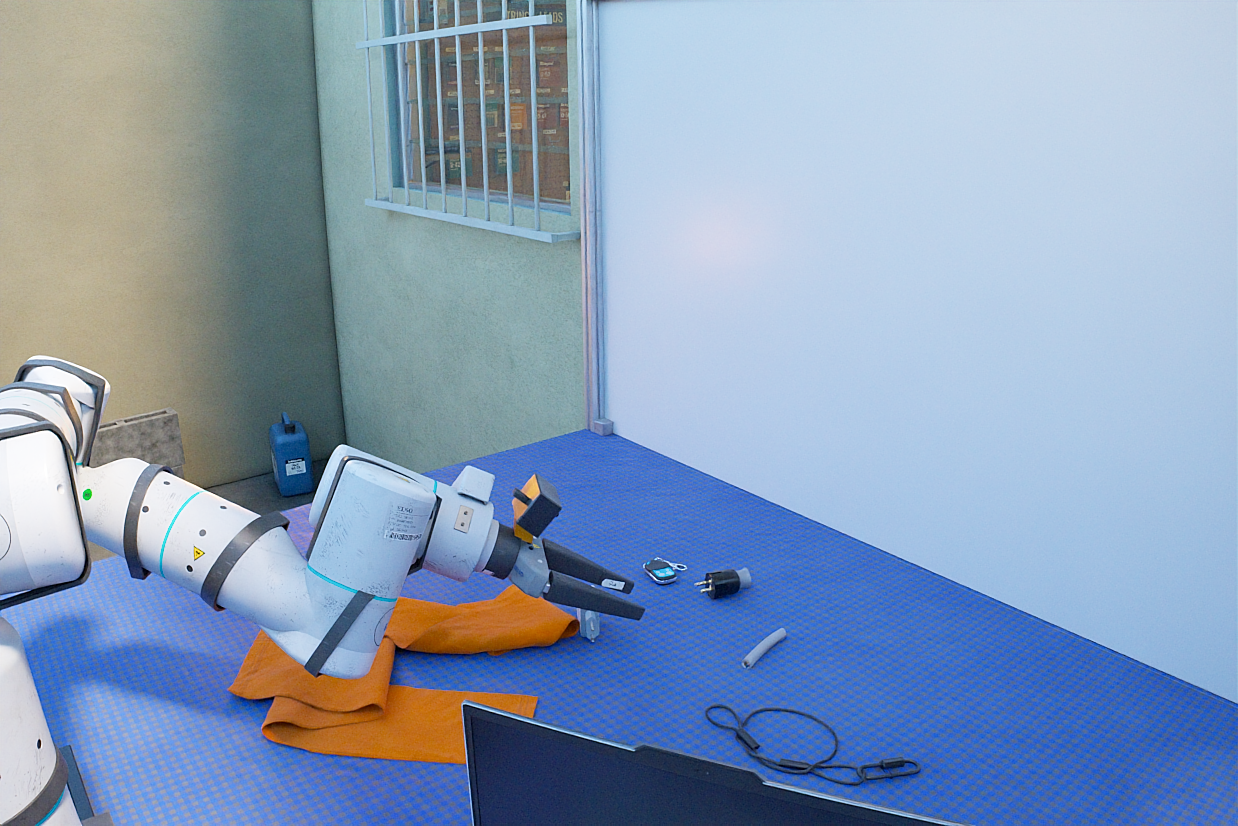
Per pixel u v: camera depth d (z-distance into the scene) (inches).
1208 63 36.39
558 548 46.22
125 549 37.58
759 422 63.96
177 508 37.86
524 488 44.50
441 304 115.19
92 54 115.08
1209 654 41.52
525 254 97.65
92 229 121.11
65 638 48.42
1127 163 40.53
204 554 37.23
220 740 40.89
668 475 69.27
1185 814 34.23
